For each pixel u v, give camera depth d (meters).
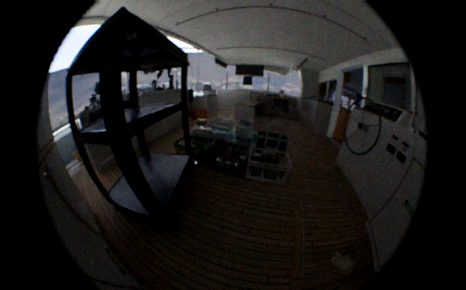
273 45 1.917
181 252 0.399
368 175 0.550
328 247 0.338
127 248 0.278
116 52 0.115
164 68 0.587
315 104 2.365
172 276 0.245
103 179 0.681
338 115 2.092
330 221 0.516
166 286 0.174
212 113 3.655
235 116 2.906
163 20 0.796
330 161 1.300
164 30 1.087
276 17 0.850
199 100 3.179
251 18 1.002
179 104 0.647
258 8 0.723
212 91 3.975
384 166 0.336
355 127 0.876
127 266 0.169
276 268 0.325
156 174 0.709
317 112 2.324
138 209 0.423
